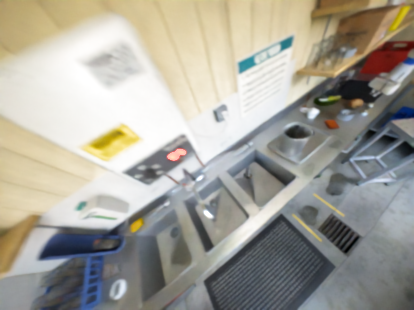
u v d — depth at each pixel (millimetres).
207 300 1066
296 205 1344
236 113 769
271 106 939
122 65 211
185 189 936
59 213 528
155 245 909
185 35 391
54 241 547
